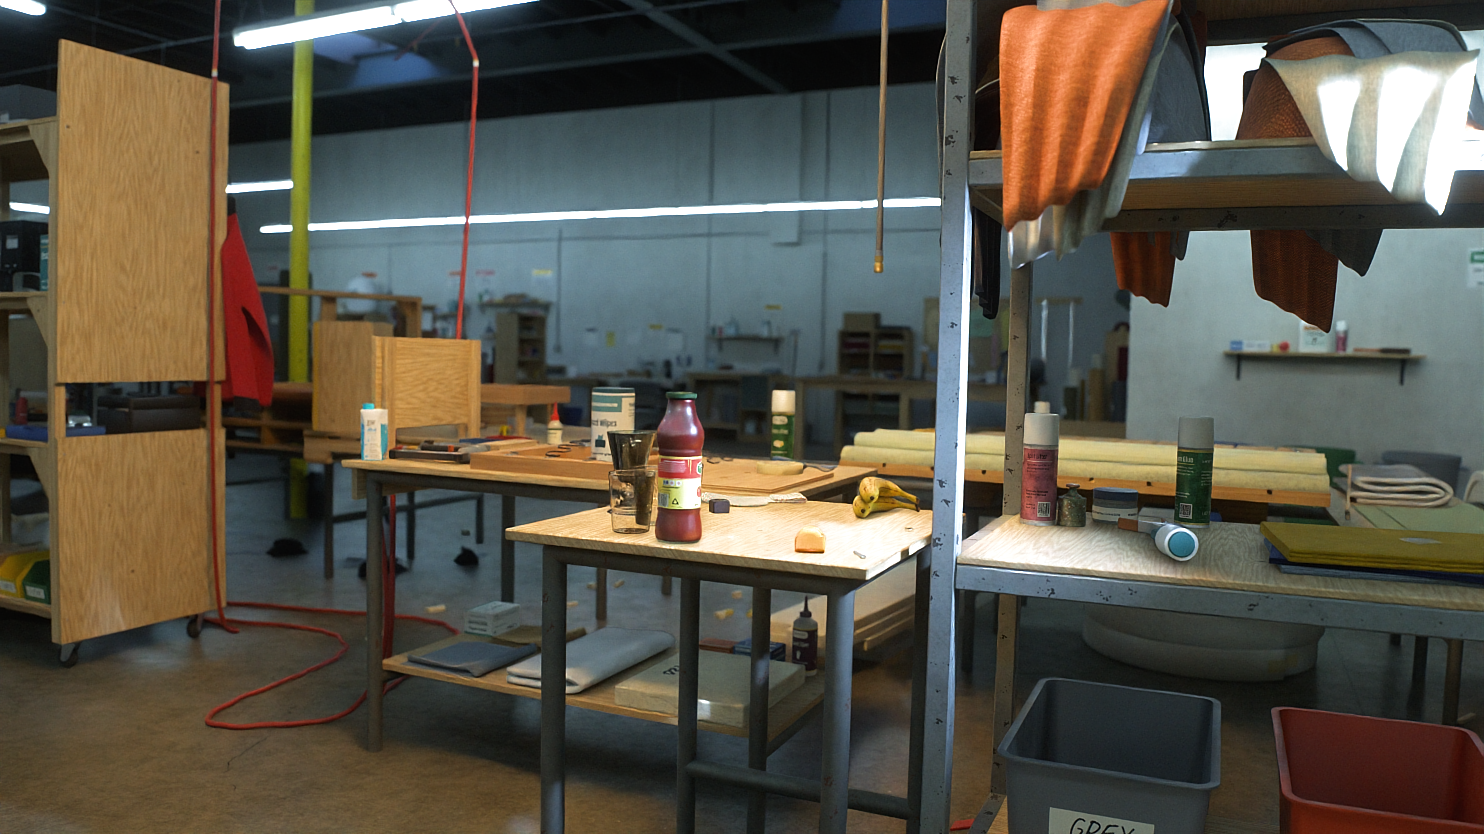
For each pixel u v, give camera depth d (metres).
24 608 3.551
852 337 13.938
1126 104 1.331
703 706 2.520
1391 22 1.474
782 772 2.829
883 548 1.709
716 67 13.934
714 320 14.752
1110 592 1.560
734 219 14.580
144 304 3.636
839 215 13.964
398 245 17.004
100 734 2.908
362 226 17.305
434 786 2.665
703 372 14.085
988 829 2.052
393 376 3.001
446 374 3.236
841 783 1.623
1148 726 2.055
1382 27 1.463
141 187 3.602
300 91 6.678
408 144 16.862
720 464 2.972
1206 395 7.257
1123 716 2.075
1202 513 1.983
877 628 3.837
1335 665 3.920
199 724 3.028
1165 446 3.089
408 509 5.530
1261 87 1.573
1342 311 6.892
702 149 14.744
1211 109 7.179
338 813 2.483
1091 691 2.102
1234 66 7.108
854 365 13.869
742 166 14.506
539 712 3.252
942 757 1.672
